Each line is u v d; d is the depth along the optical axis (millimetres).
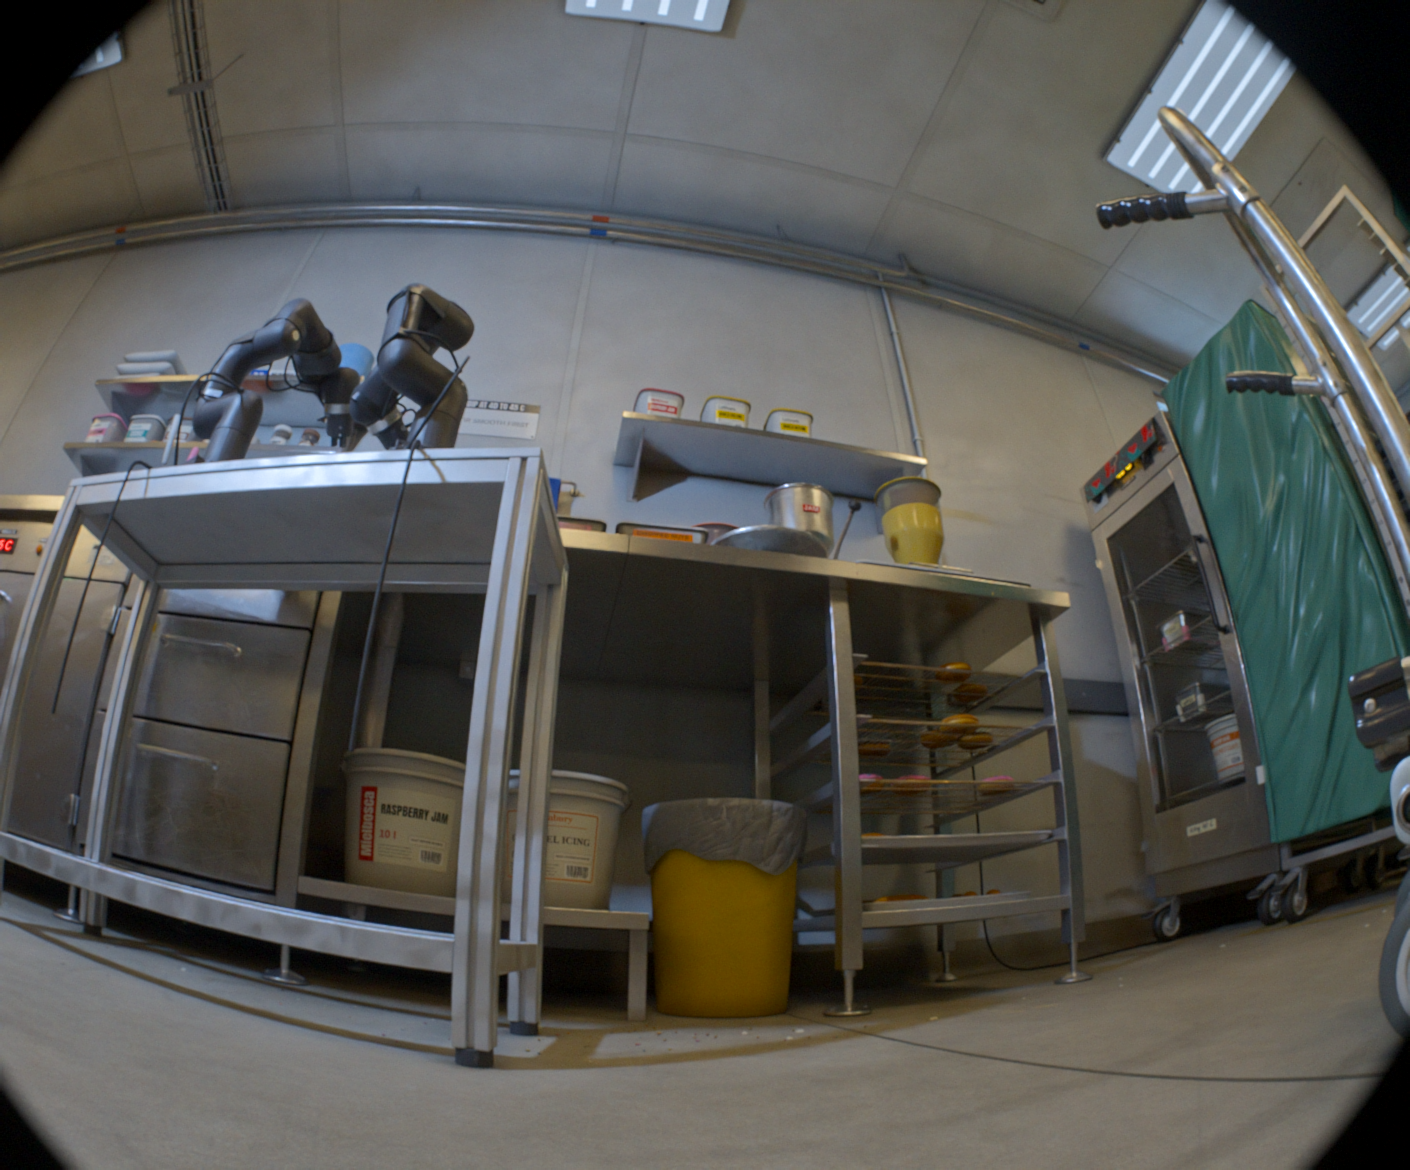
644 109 2393
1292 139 1841
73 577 1189
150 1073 329
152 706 1136
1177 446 2074
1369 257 2239
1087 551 2668
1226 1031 488
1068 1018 821
